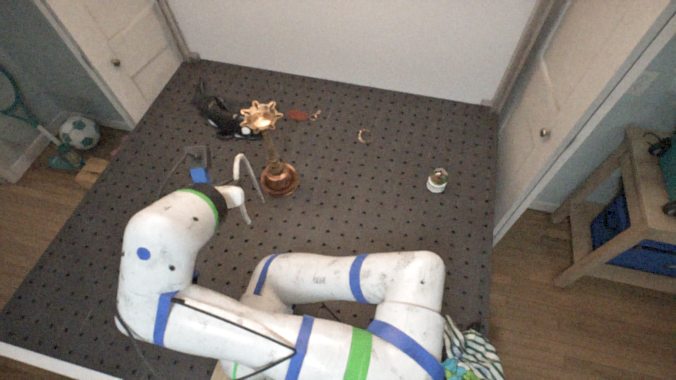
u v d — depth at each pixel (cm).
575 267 173.5
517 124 150.2
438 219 125.3
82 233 124.7
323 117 151.0
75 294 113.7
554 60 122.9
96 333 107.5
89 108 223.0
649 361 172.0
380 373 55.1
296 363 54.6
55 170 235.8
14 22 189.1
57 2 119.6
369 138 144.5
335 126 148.1
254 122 104.8
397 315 60.8
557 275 194.4
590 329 179.9
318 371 54.5
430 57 140.1
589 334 178.7
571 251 201.3
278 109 154.5
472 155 139.3
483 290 112.3
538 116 130.2
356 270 73.2
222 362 80.4
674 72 128.7
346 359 55.3
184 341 55.3
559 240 204.8
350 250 119.9
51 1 117.9
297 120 150.1
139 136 147.0
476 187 131.8
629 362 172.0
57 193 226.6
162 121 151.0
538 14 113.1
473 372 98.1
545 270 195.9
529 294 189.3
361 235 122.6
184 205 57.0
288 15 140.2
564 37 117.3
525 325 181.4
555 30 122.9
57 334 107.5
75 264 118.9
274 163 121.6
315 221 125.7
